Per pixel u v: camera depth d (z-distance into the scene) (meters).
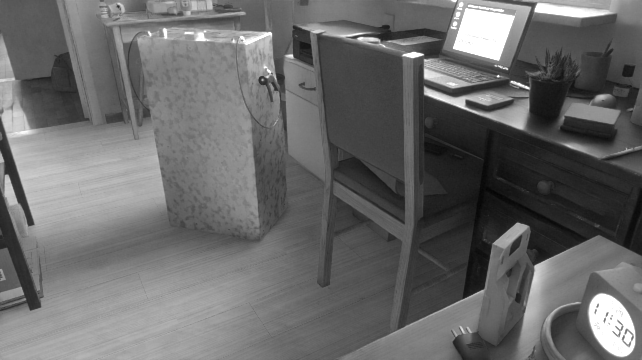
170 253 1.966
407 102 1.135
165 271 1.859
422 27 2.213
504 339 0.574
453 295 1.725
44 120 3.445
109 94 3.318
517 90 1.419
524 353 0.555
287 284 1.785
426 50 1.850
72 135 3.174
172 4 3.008
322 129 1.523
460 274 1.834
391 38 2.200
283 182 2.211
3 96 3.988
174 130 1.927
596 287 0.546
